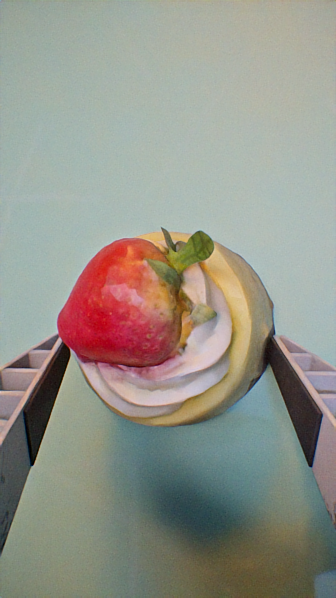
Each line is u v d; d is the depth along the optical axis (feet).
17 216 0.752
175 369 0.428
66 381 0.666
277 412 0.532
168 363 0.433
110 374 0.450
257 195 0.578
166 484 0.579
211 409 0.455
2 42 0.826
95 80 0.719
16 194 0.760
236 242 0.582
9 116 0.792
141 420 0.475
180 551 0.560
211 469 0.557
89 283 0.411
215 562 0.540
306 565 0.497
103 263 0.410
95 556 0.609
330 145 0.547
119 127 0.686
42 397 0.395
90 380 0.461
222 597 0.531
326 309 0.524
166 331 0.402
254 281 0.500
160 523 0.576
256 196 0.578
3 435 0.311
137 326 0.392
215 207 0.601
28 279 0.724
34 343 0.702
